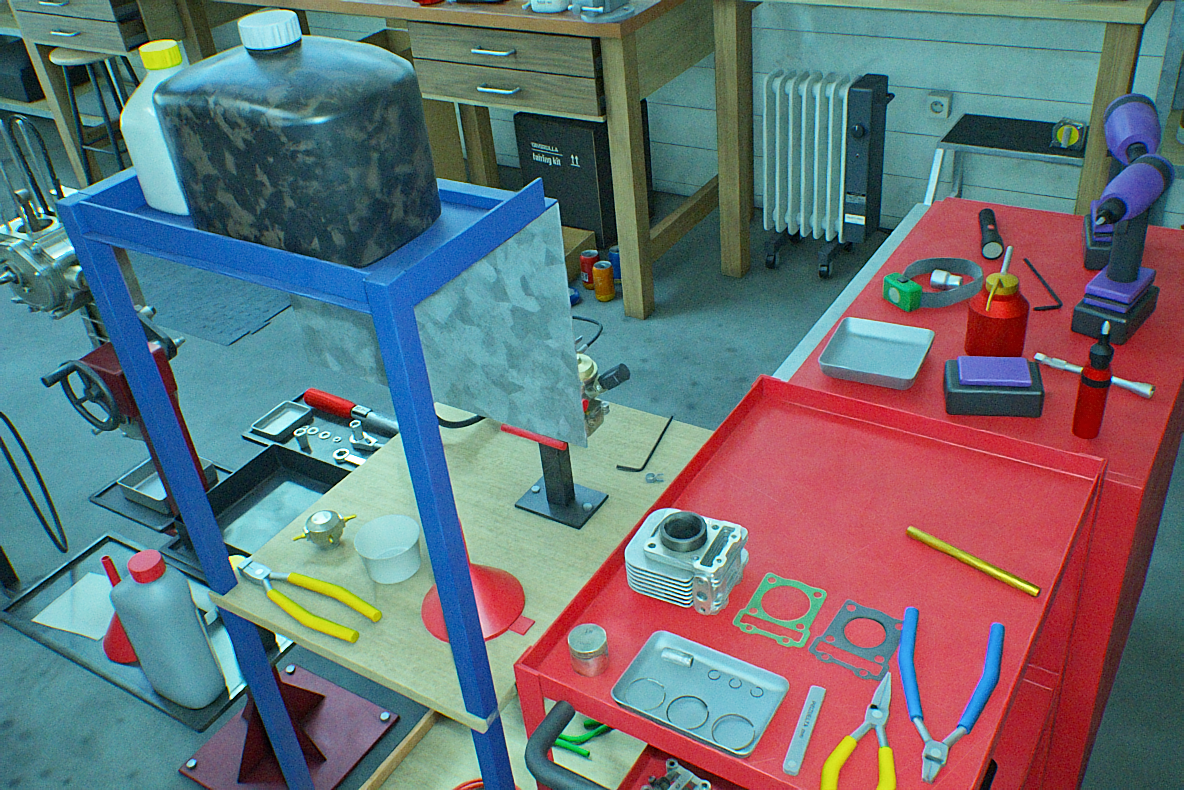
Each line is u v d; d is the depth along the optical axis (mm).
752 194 3799
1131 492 1285
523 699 1114
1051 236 1788
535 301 1111
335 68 906
